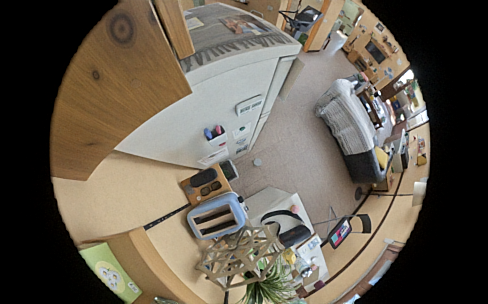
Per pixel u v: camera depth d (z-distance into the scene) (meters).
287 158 1.607
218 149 0.745
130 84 0.082
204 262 0.349
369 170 1.052
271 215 0.764
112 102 0.080
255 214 0.817
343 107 1.170
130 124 0.128
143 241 0.059
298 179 1.551
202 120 0.354
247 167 1.580
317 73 1.966
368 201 1.293
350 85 1.168
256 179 1.551
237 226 0.465
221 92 0.277
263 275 0.238
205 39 0.194
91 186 0.134
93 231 0.079
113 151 0.265
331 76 1.981
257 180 1.548
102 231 0.106
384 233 0.492
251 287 0.257
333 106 1.338
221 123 0.439
